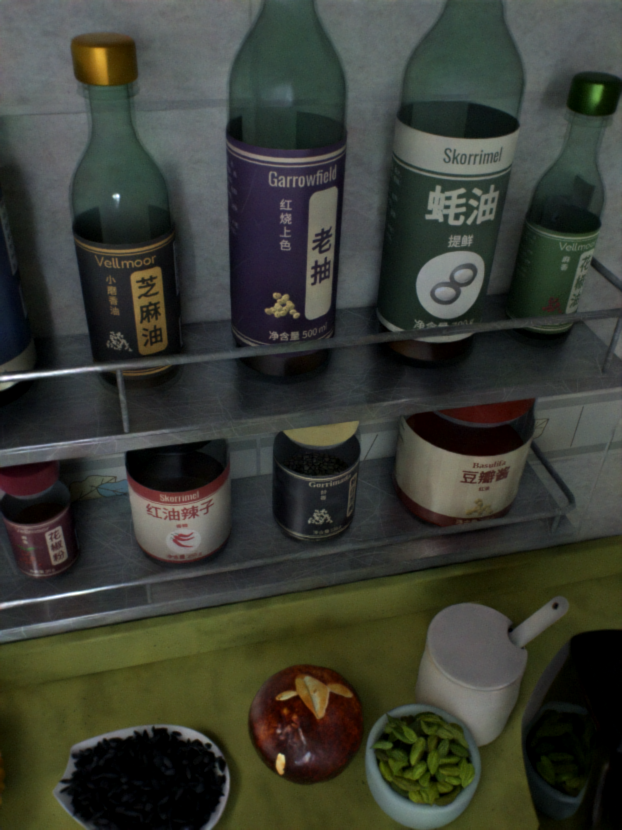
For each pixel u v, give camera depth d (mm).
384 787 598
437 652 646
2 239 400
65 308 509
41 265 487
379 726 638
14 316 423
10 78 420
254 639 746
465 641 656
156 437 446
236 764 655
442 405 487
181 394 471
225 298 534
